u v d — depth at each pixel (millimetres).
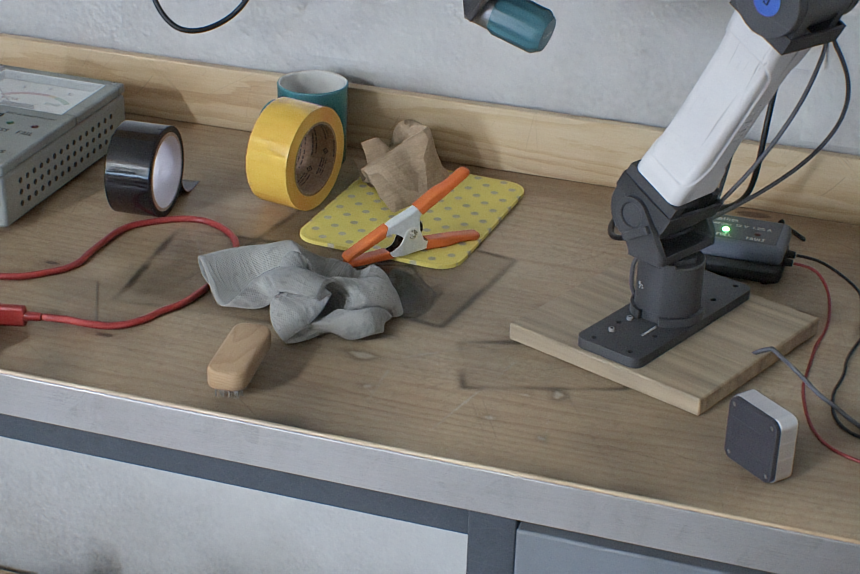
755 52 1502
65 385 1611
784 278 1839
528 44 1730
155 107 2178
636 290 1691
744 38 1505
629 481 1492
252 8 2104
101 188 1992
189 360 1653
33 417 1635
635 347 1640
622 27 1971
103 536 2527
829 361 1685
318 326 1691
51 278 1793
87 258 1828
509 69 2034
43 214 1927
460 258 1849
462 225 1920
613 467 1511
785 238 1825
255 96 2128
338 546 2402
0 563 2612
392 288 1723
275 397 1598
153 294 1768
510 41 1743
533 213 1965
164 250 1857
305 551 2424
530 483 1495
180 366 1643
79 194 1976
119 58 2164
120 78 2176
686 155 1598
